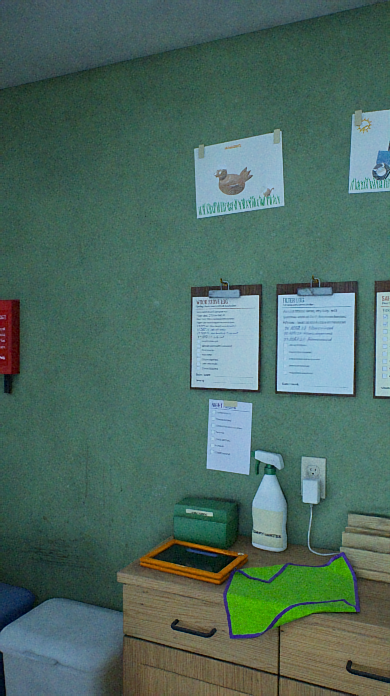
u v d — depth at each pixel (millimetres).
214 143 1747
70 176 1974
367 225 1564
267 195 1679
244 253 1714
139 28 1677
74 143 1964
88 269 1951
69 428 1997
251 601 1301
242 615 1309
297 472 1659
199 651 1375
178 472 1822
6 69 1942
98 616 1804
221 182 1739
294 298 1644
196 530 1643
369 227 1561
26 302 2066
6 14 1610
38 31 1698
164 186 1822
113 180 1902
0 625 1826
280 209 1665
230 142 1724
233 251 1729
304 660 1268
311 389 1623
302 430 1651
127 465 1901
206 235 1765
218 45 1736
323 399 1623
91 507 1965
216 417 1761
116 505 1922
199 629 1374
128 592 1456
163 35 1715
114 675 1647
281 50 1654
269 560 1537
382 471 1560
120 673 1678
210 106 1751
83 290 1961
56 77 1991
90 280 1948
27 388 2072
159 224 1833
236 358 1719
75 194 1967
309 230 1631
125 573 1446
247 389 1705
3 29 1689
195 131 1773
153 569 1471
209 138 1754
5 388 2086
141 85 1850
